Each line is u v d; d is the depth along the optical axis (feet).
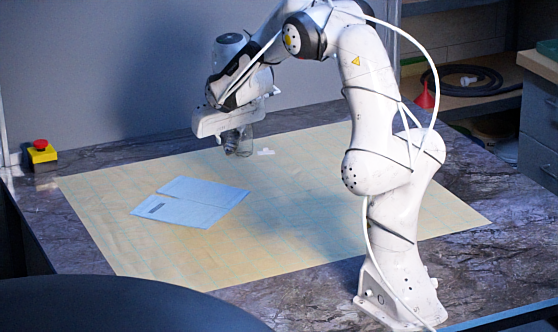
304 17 8.404
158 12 11.266
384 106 8.253
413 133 8.435
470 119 16.257
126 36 11.226
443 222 9.957
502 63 15.570
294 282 9.119
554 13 15.161
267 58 9.075
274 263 9.382
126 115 11.543
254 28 11.752
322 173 10.853
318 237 9.756
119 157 11.251
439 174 10.800
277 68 12.035
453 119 14.277
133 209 10.267
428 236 9.741
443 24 15.466
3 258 14.172
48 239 9.811
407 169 8.295
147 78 11.483
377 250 8.598
